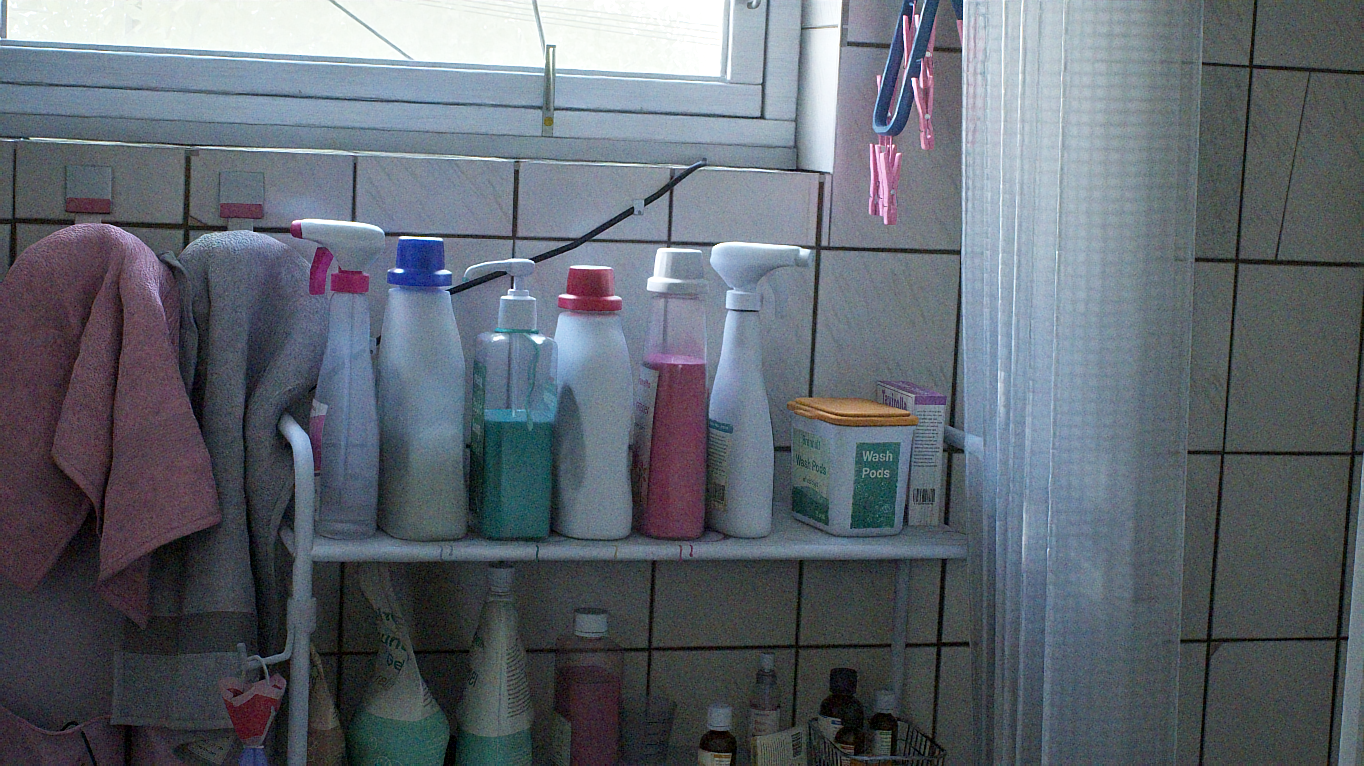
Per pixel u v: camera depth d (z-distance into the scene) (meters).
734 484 2.232
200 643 2.198
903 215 2.474
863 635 2.518
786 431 2.469
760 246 2.232
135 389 2.158
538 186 2.369
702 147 2.526
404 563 2.379
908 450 2.275
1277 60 2.566
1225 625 2.631
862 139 2.452
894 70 2.407
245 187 2.287
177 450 2.159
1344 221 2.610
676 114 2.558
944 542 2.267
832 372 2.474
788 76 2.538
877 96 2.451
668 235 2.411
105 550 2.165
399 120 2.434
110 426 2.182
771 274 2.235
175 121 2.379
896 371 2.493
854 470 2.255
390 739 2.169
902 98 2.350
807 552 2.215
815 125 2.504
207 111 2.382
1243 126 2.564
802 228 2.447
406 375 2.144
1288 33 2.566
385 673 2.228
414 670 2.165
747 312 2.244
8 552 2.200
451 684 2.406
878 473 2.265
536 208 2.371
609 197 2.389
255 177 2.288
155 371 2.162
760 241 2.437
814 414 2.282
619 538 2.198
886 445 2.263
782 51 2.533
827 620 2.505
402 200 2.334
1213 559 2.619
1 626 2.275
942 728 2.555
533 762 2.370
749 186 2.427
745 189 2.426
